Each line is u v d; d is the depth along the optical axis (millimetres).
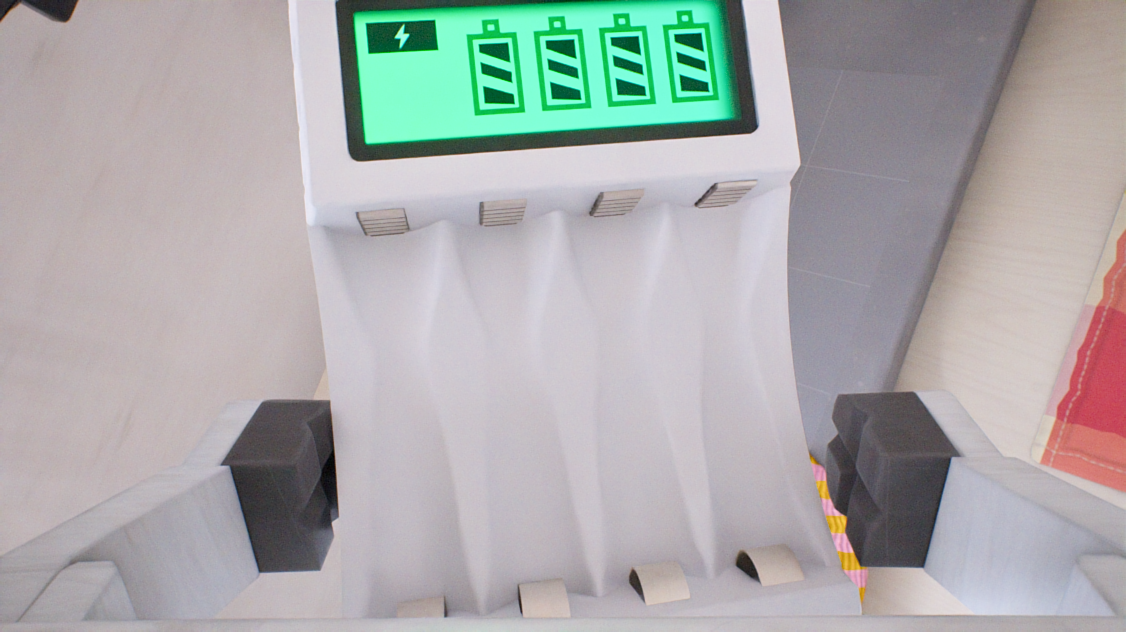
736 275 115
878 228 353
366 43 96
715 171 101
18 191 443
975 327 339
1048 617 60
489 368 110
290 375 612
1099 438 303
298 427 100
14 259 450
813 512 110
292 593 671
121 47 463
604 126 99
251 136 538
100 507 86
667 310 113
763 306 115
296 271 592
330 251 103
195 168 514
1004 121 356
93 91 458
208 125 513
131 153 482
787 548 106
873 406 101
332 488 108
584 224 113
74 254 472
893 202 352
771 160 102
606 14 101
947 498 93
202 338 548
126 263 496
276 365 600
